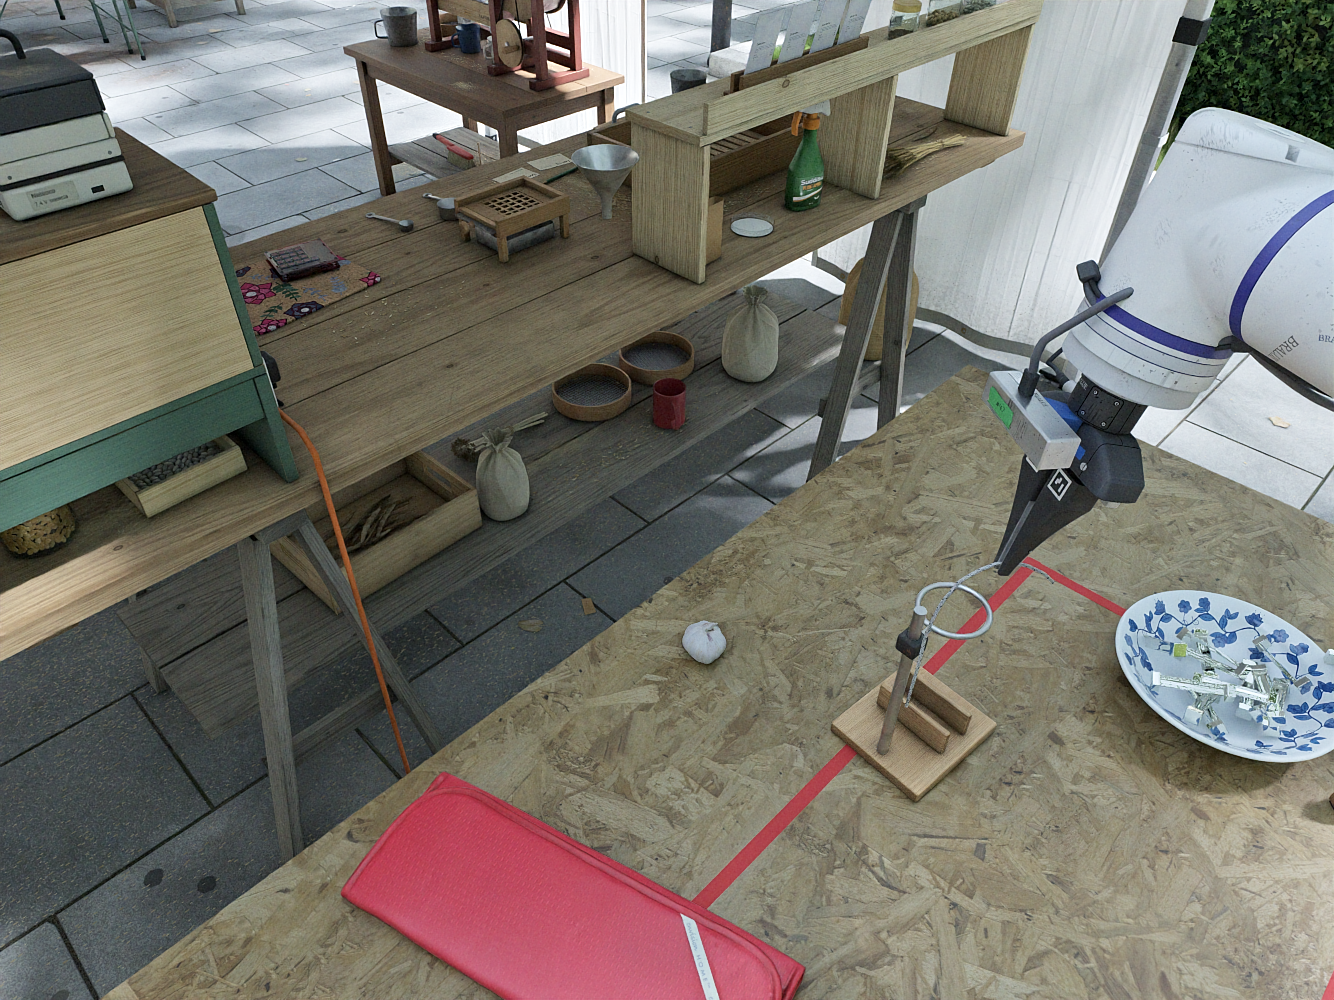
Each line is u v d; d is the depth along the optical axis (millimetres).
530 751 1025
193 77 5276
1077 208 2731
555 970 820
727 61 5253
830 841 948
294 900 897
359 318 1615
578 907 861
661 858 933
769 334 2405
